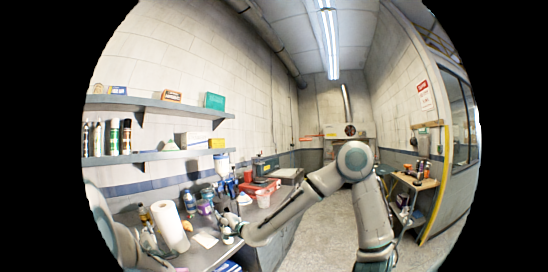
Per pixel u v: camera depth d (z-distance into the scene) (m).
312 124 3.765
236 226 0.329
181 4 0.309
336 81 3.377
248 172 1.174
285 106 2.807
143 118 0.394
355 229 1.372
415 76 0.768
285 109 2.800
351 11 1.028
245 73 1.443
